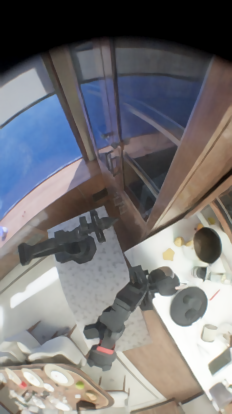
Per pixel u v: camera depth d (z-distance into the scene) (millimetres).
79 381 869
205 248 743
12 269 1758
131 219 1073
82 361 1172
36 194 1099
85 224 446
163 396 1492
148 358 1600
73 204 1355
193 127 126
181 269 796
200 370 717
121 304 289
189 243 664
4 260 1329
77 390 872
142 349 1618
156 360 1592
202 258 725
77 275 837
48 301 1704
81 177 1095
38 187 1106
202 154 158
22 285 1732
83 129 693
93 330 752
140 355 1609
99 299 821
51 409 811
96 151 747
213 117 83
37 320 1681
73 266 842
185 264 797
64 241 531
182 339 755
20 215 1086
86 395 837
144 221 777
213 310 765
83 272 837
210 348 736
